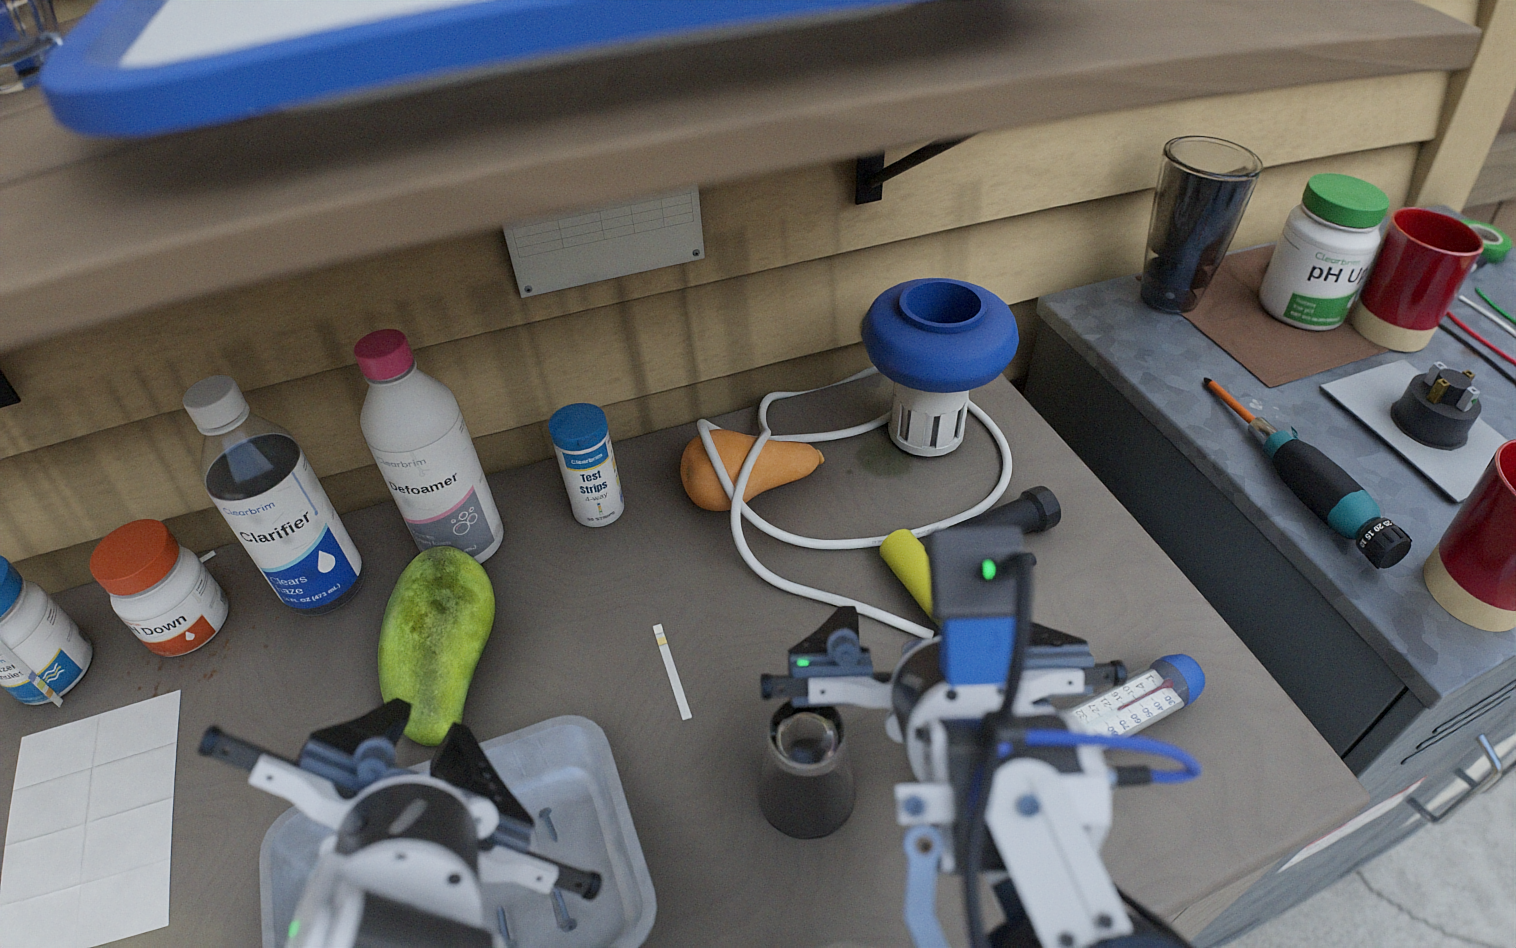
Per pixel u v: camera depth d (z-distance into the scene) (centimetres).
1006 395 78.5
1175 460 71.1
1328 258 72.0
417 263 62.3
